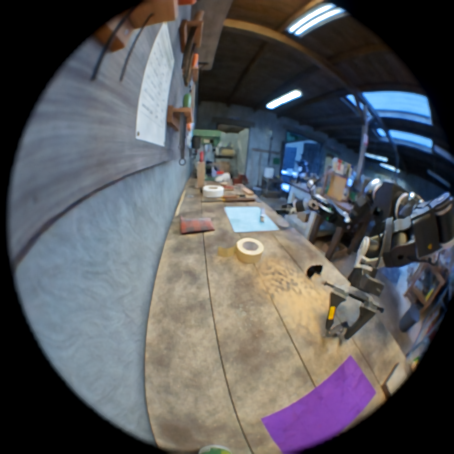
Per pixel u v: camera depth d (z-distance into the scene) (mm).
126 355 104
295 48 670
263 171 4399
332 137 4101
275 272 403
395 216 249
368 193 427
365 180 1701
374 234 371
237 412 84
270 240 562
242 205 903
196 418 64
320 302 296
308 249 518
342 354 153
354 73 733
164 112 292
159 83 194
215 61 1350
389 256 147
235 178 1399
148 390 89
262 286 353
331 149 4582
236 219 699
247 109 3383
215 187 1076
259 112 3490
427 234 64
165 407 69
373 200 400
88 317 69
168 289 311
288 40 602
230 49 1048
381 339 132
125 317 147
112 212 159
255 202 983
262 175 4454
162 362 152
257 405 97
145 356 150
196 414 72
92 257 105
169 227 588
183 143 443
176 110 324
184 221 562
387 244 159
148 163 244
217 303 298
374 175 4968
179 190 923
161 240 445
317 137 4227
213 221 670
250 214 770
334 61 690
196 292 318
